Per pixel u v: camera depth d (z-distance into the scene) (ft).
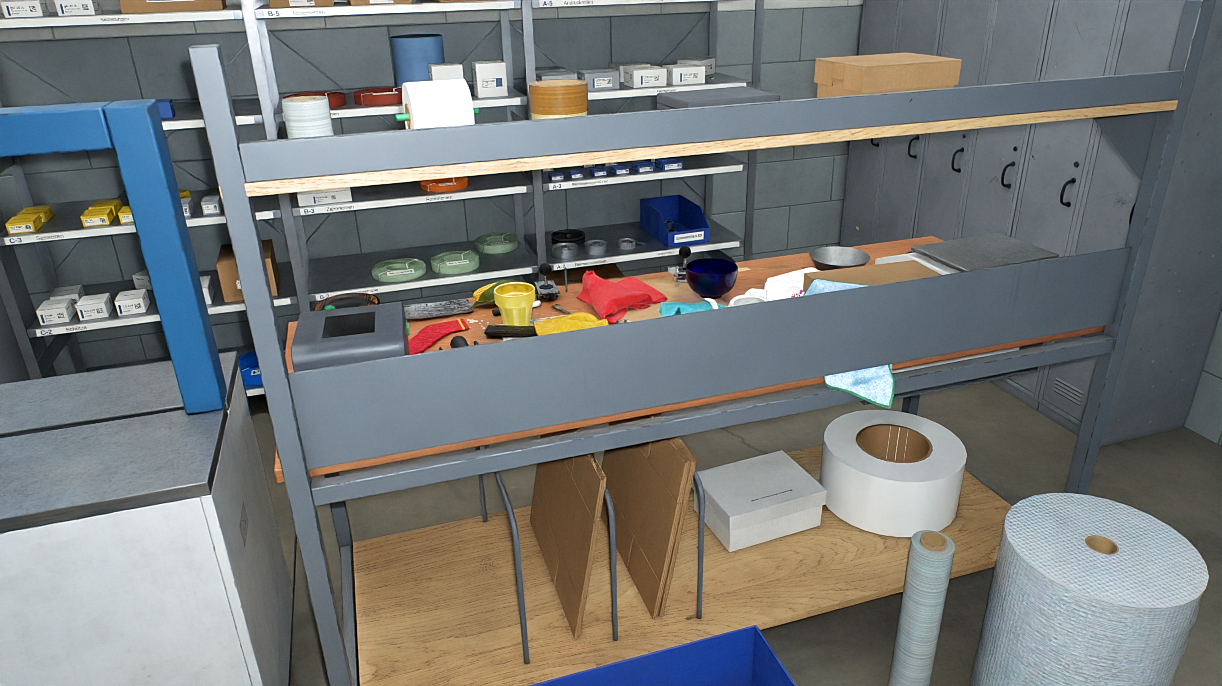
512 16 11.919
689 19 12.736
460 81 4.735
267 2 10.902
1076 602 5.630
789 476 7.810
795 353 5.720
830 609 6.833
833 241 15.172
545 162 4.575
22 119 4.748
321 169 4.225
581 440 5.390
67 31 10.353
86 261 11.439
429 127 4.637
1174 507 9.077
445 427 5.099
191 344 5.535
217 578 5.236
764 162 14.106
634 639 6.512
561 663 6.305
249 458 6.484
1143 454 10.048
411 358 4.852
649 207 12.834
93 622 5.090
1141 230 6.229
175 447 5.333
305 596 8.095
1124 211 9.316
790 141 4.995
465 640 6.543
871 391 5.965
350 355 5.160
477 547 7.591
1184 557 5.897
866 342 5.879
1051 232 10.347
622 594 6.981
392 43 10.975
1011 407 11.166
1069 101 5.526
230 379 6.217
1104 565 5.839
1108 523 6.267
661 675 6.067
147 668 5.331
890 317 5.858
